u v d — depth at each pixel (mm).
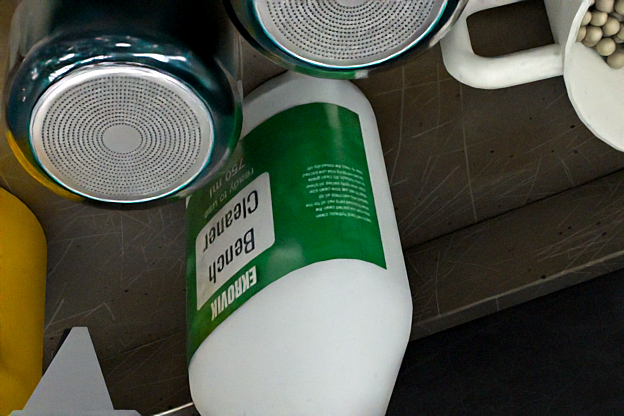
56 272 563
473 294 535
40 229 533
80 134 403
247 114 479
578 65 448
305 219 415
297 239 410
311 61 389
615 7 450
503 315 560
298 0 371
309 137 446
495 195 551
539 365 532
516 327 552
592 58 466
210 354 418
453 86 500
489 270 540
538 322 548
